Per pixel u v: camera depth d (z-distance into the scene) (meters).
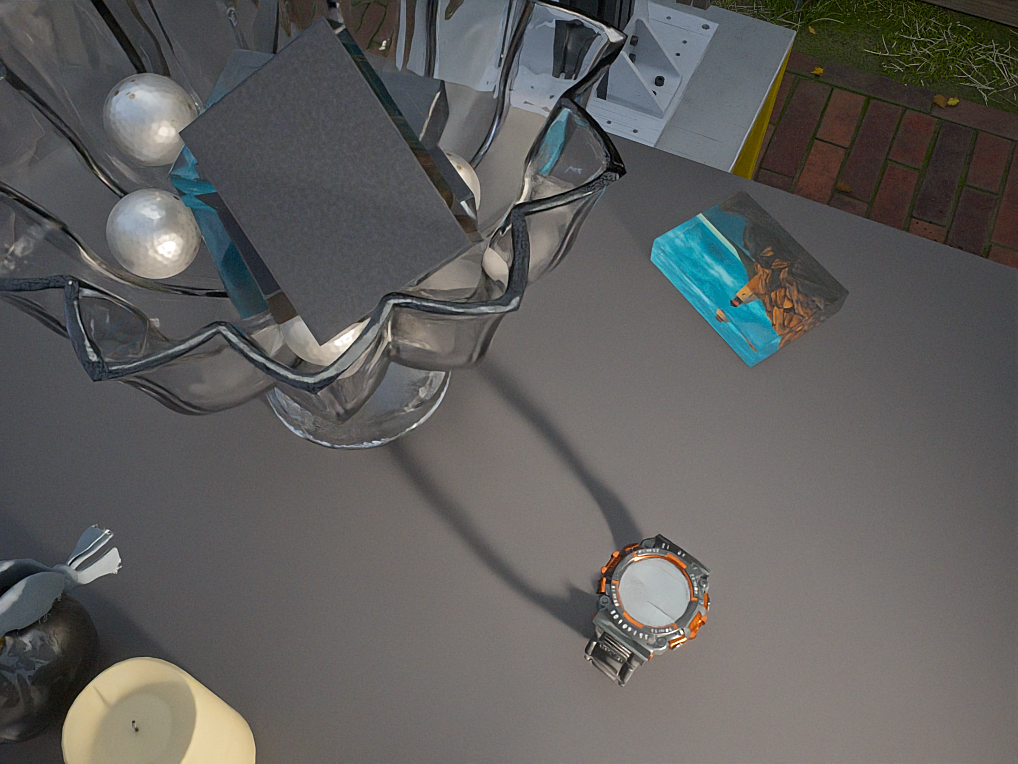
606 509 0.566
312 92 0.374
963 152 1.645
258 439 0.589
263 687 0.517
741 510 0.565
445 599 0.540
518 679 0.518
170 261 0.458
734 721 0.507
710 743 0.502
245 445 0.587
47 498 0.570
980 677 0.518
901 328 0.626
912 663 0.522
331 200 0.380
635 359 0.615
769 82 1.072
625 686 0.516
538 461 0.581
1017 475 0.575
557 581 0.545
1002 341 0.621
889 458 0.581
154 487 0.574
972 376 0.608
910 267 0.650
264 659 0.524
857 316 0.631
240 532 0.560
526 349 0.619
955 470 0.577
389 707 0.512
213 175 0.388
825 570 0.547
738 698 0.513
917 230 1.563
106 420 0.596
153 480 0.576
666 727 0.506
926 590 0.541
